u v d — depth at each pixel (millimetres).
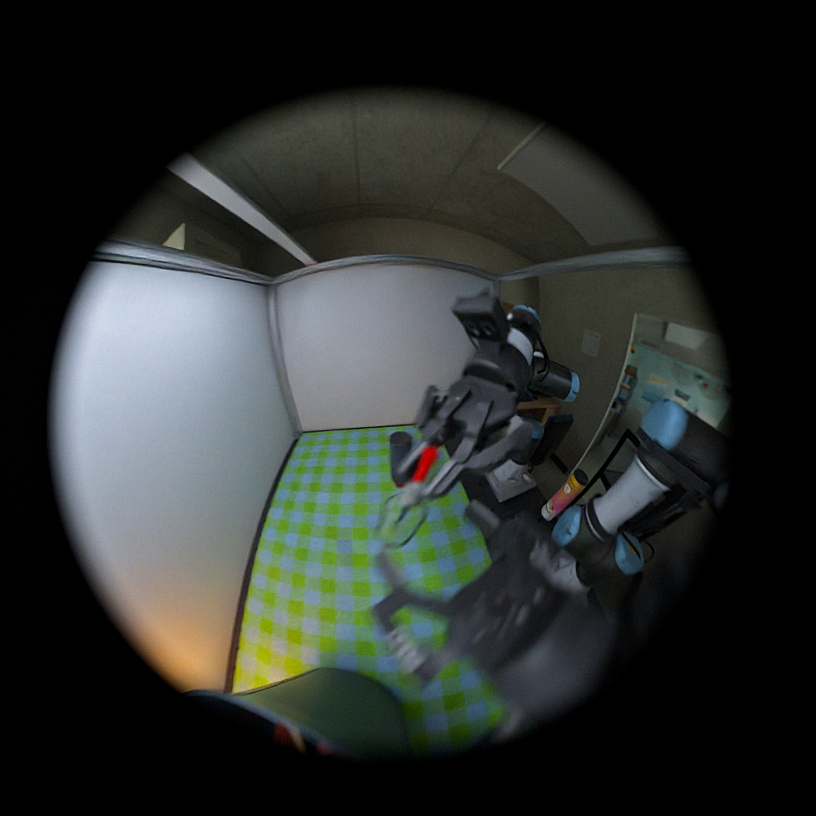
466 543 307
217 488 214
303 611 146
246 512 293
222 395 263
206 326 160
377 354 598
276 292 382
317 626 122
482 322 106
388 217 641
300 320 481
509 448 105
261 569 206
